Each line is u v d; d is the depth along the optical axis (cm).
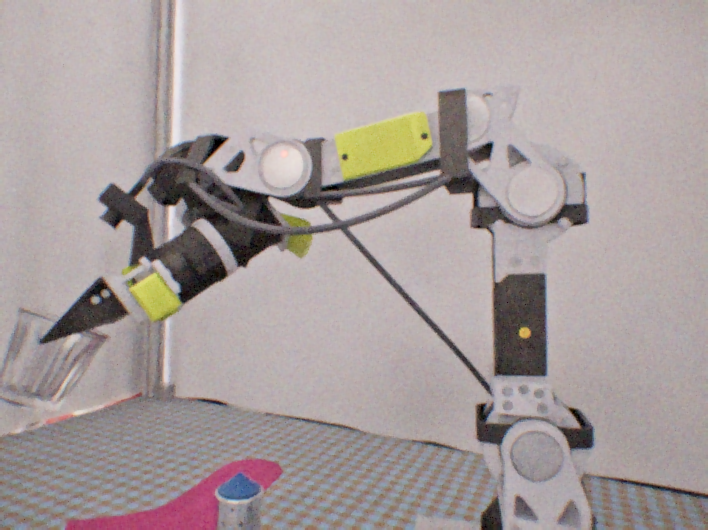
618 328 71.0
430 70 81.4
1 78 74.8
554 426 39.1
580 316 72.8
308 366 91.1
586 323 72.3
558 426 40.7
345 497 62.2
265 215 45.2
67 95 85.3
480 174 39.2
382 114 84.8
